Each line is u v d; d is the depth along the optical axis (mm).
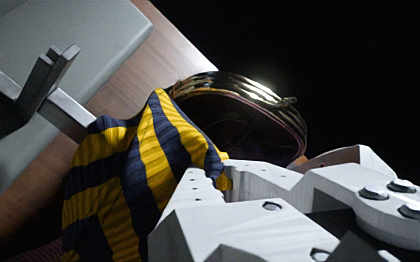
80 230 124
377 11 1982
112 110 228
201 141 139
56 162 193
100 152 125
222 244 62
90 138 125
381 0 2122
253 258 60
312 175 92
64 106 125
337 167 96
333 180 86
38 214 178
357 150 267
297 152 220
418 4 2070
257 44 2211
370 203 73
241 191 129
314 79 2534
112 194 122
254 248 61
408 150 2633
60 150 197
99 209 121
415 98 2562
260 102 185
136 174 126
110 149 126
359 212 75
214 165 134
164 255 65
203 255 59
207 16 1979
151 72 261
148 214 130
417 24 2109
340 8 1927
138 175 126
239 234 66
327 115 2464
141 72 255
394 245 69
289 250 61
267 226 69
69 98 127
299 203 98
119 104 233
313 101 2408
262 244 63
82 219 125
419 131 2778
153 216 131
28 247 170
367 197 76
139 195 127
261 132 205
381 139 2913
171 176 134
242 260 61
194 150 139
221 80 184
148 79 256
